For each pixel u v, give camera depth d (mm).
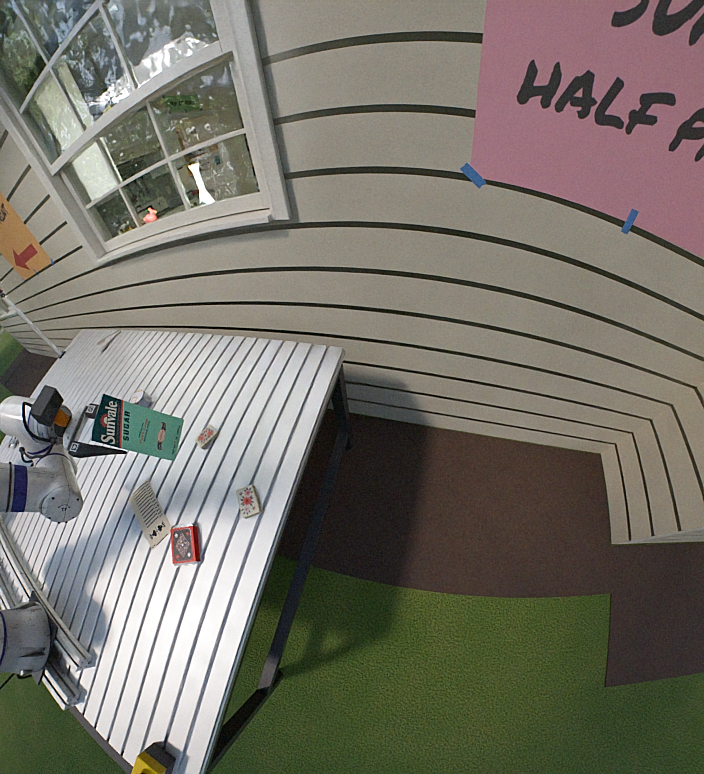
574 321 615
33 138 306
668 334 463
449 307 750
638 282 413
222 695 296
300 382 719
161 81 272
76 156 421
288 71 278
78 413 376
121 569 442
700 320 364
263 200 611
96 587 406
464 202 472
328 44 226
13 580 367
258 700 523
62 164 413
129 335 995
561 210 389
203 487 567
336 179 501
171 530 490
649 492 711
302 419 652
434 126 342
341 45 226
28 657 206
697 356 444
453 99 281
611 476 1015
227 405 698
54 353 2291
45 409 283
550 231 443
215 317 1058
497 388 994
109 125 350
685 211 221
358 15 174
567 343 691
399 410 1344
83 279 960
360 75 276
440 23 164
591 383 781
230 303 964
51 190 475
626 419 852
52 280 995
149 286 951
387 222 575
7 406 284
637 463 833
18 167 370
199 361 815
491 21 140
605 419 911
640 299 444
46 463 337
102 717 214
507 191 411
